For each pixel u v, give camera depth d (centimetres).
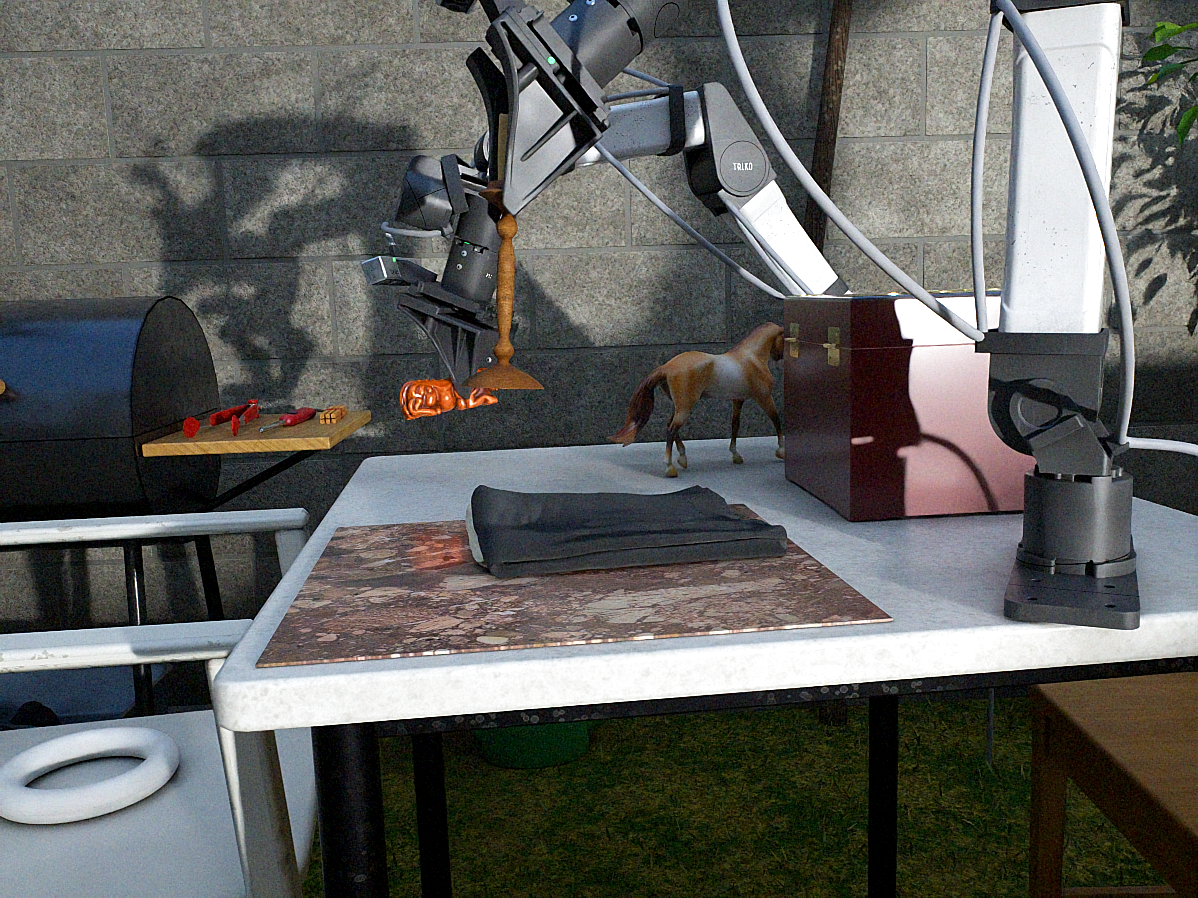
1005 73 205.3
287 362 207.1
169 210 201.2
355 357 207.6
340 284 205.0
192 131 199.1
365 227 203.5
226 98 198.5
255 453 209.3
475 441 211.2
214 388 174.3
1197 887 88.0
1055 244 61.3
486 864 166.9
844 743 205.0
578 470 113.4
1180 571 67.1
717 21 201.0
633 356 210.5
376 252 204.4
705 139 110.7
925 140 206.8
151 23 195.7
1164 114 208.1
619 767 199.4
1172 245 212.3
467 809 185.0
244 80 198.2
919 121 206.0
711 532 73.2
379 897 60.6
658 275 207.9
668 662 55.4
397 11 197.7
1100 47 58.2
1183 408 217.8
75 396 139.4
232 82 198.1
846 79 203.9
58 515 144.5
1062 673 63.9
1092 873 158.6
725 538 73.0
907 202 208.2
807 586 65.8
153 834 91.3
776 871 162.0
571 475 110.4
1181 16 205.3
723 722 218.5
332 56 198.3
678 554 71.5
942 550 74.3
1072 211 60.6
